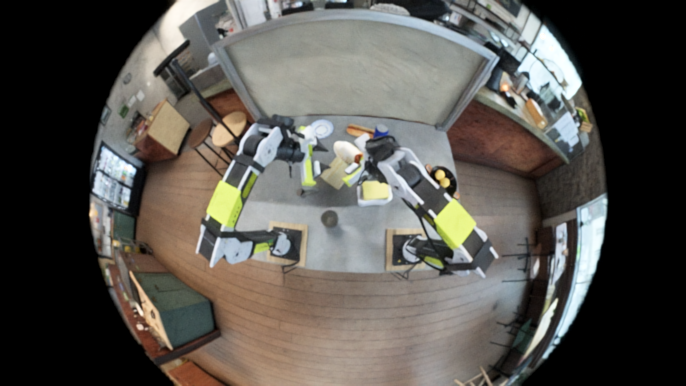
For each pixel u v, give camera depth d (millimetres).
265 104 782
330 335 1116
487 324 1012
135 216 1323
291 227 699
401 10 378
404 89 681
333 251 687
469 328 1041
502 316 1005
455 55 406
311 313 1186
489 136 1113
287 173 793
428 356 974
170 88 1795
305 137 355
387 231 697
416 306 1196
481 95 681
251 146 290
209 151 1689
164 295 582
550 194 1188
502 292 1133
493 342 863
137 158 1330
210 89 708
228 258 269
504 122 869
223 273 1252
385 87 681
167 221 1374
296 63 551
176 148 1580
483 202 1489
